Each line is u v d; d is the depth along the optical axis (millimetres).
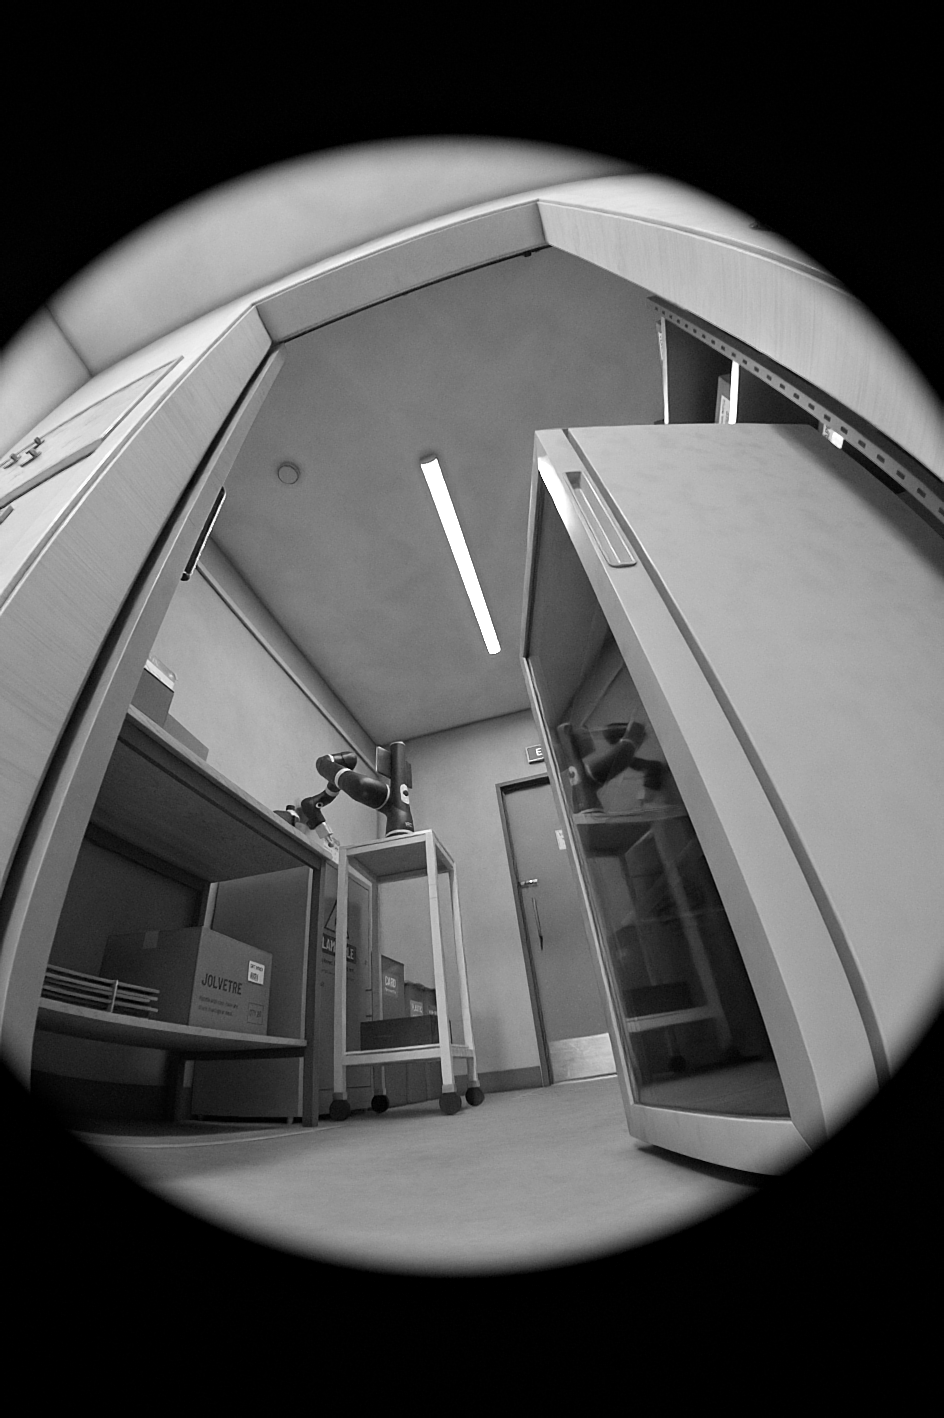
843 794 323
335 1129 1226
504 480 2657
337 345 2063
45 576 541
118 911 1577
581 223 998
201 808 1502
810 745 350
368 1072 1974
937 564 481
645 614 445
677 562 491
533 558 833
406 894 3635
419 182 1596
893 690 377
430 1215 362
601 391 2319
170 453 843
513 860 3585
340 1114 1519
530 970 3088
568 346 2146
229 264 1751
